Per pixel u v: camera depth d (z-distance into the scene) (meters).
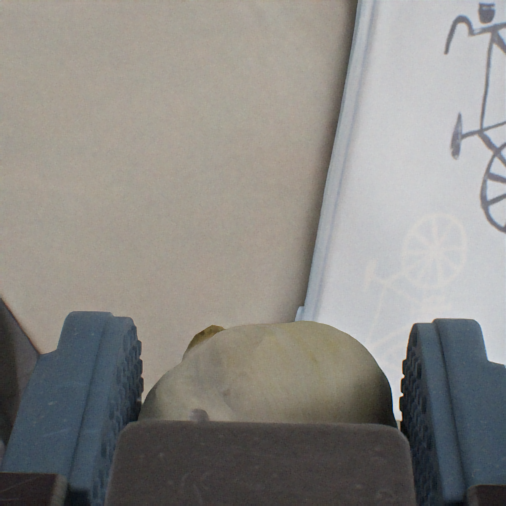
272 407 0.182
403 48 0.396
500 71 0.409
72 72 0.383
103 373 0.179
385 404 0.198
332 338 0.192
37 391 0.175
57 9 0.377
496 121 0.414
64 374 0.178
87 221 0.397
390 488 0.117
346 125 0.399
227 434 0.124
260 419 0.183
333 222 0.406
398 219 0.409
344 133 0.400
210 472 0.119
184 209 0.404
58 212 0.394
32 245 0.395
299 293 0.421
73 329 0.188
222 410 0.184
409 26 0.394
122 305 0.407
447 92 0.404
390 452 0.122
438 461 0.163
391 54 0.394
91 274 0.402
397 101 0.400
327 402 0.186
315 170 0.411
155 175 0.398
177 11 0.386
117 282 0.405
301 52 0.399
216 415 0.184
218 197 0.405
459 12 0.398
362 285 0.412
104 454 0.168
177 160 0.399
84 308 0.404
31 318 0.401
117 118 0.390
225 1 0.389
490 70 0.408
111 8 0.381
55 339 0.405
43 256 0.396
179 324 0.414
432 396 0.174
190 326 0.415
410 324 0.421
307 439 0.123
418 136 0.405
